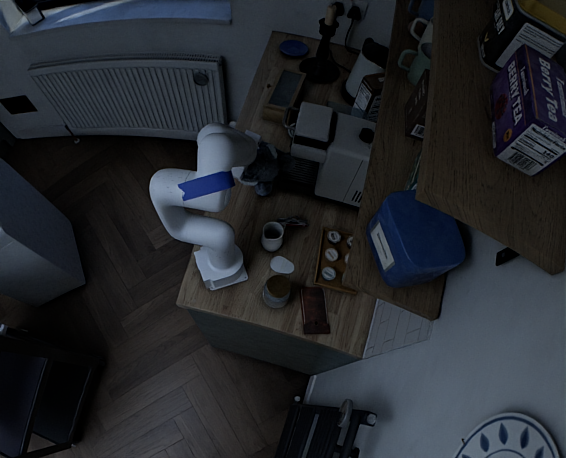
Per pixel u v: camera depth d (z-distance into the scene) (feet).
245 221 3.186
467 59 0.645
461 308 1.616
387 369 2.666
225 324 3.886
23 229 4.129
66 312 6.508
